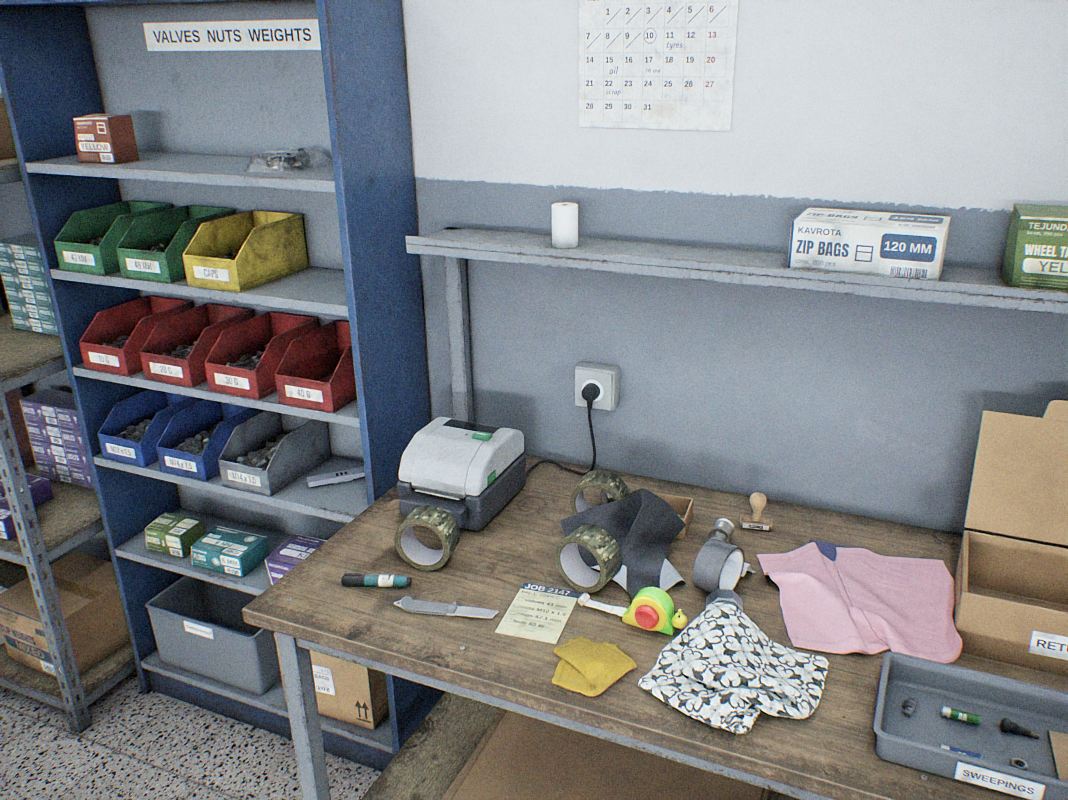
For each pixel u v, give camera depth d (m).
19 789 2.338
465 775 1.963
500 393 2.086
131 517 2.509
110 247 2.105
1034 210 1.417
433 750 2.103
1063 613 1.332
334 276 2.060
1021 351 1.598
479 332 2.050
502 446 1.803
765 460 1.875
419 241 1.804
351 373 2.008
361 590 1.606
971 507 1.550
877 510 1.814
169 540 2.412
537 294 1.953
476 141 1.882
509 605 1.557
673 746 1.274
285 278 2.051
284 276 2.068
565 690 1.357
